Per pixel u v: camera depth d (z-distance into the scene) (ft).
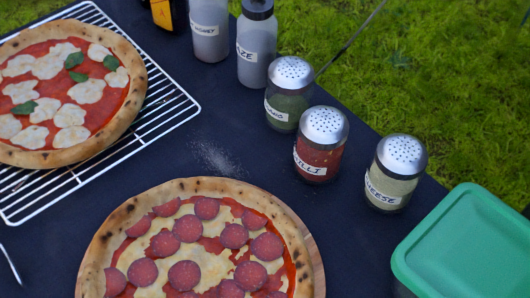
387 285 2.224
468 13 6.980
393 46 6.522
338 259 2.285
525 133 5.783
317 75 4.016
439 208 2.082
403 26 6.653
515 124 5.844
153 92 2.795
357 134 2.676
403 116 5.839
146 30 3.064
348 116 2.741
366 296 2.195
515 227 2.062
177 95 2.788
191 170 2.524
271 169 2.540
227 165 2.546
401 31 6.740
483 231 2.039
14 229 2.317
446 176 5.479
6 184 2.447
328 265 2.268
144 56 2.945
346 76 6.217
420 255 1.983
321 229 2.365
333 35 6.562
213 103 2.764
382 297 2.194
